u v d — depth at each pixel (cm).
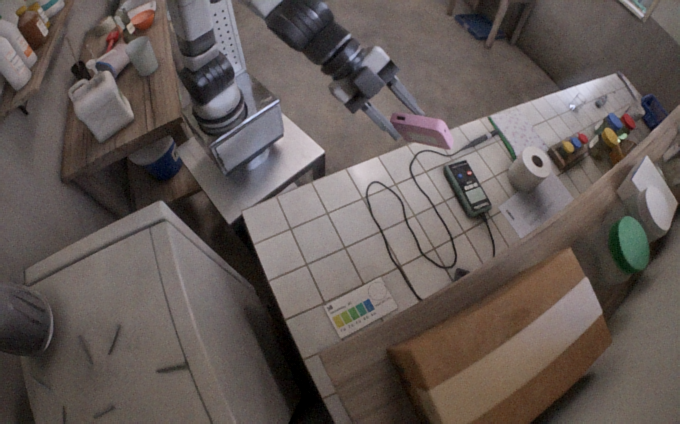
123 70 119.2
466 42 248.1
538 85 229.3
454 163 83.0
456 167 82.5
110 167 147.8
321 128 197.3
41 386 36.7
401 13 263.9
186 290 48.6
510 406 21.3
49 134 90.9
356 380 32.3
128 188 166.3
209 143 82.5
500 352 23.5
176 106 107.0
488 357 23.4
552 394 21.4
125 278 47.9
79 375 39.2
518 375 22.5
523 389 21.9
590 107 103.3
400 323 35.2
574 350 23.1
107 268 48.5
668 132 54.0
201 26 57.2
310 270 73.1
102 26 133.7
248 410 47.3
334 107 205.3
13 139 66.4
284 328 146.0
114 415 37.1
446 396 22.1
